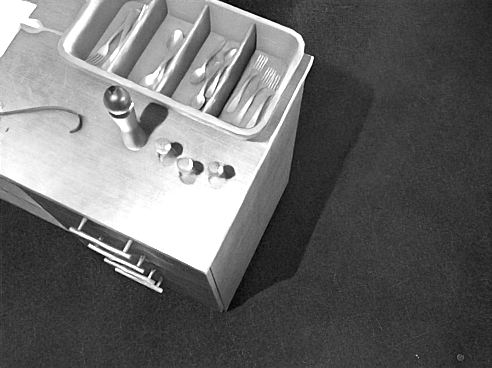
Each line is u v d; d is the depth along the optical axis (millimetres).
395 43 2485
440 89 2402
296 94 1399
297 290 2088
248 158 1306
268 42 1370
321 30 2507
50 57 1402
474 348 2016
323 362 1996
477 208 2208
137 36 1347
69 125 1334
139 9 1452
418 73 2430
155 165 1298
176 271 1504
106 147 1314
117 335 2026
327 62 2447
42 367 1985
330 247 2148
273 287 2091
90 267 2115
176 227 1245
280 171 1848
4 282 2093
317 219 2188
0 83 1375
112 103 1112
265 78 1376
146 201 1266
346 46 2478
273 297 2078
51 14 1449
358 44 2482
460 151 2297
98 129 1331
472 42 2490
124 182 1282
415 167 2270
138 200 1267
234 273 1816
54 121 1338
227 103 1353
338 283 2098
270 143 1330
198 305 2066
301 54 1295
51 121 1338
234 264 1720
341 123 2340
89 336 2024
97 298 2073
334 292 2086
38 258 2126
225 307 1984
